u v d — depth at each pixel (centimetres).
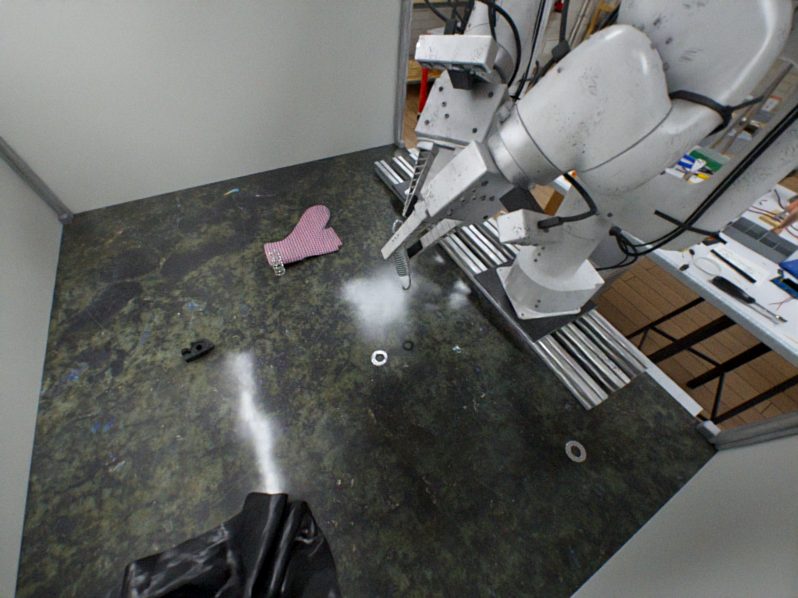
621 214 39.3
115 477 42.0
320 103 83.2
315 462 44.5
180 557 35.6
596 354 54.5
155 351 53.6
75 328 55.6
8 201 57.5
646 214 37.0
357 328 58.6
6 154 60.3
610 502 43.2
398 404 50.2
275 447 45.4
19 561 36.3
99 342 54.1
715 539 30.8
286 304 61.1
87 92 60.7
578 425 49.5
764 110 314.0
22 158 62.9
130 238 70.1
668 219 35.3
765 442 41.7
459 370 54.3
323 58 76.0
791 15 20.8
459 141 38.8
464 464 45.3
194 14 60.1
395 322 59.8
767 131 29.2
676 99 23.9
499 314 62.2
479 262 66.7
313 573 36.0
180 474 42.7
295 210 79.1
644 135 22.4
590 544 40.1
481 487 43.6
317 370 53.0
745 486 35.7
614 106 21.7
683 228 34.3
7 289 49.8
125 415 47.0
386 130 98.6
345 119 89.7
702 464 46.7
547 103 23.6
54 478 41.6
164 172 77.3
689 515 37.3
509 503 42.5
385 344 56.8
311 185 86.2
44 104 59.0
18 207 59.5
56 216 70.5
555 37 417.1
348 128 92.1
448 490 43.1
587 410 51.1
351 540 39.2
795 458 34.6
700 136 22.8
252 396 49.8
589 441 48.1
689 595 26.5
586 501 43.1
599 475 45.2
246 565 33.5
